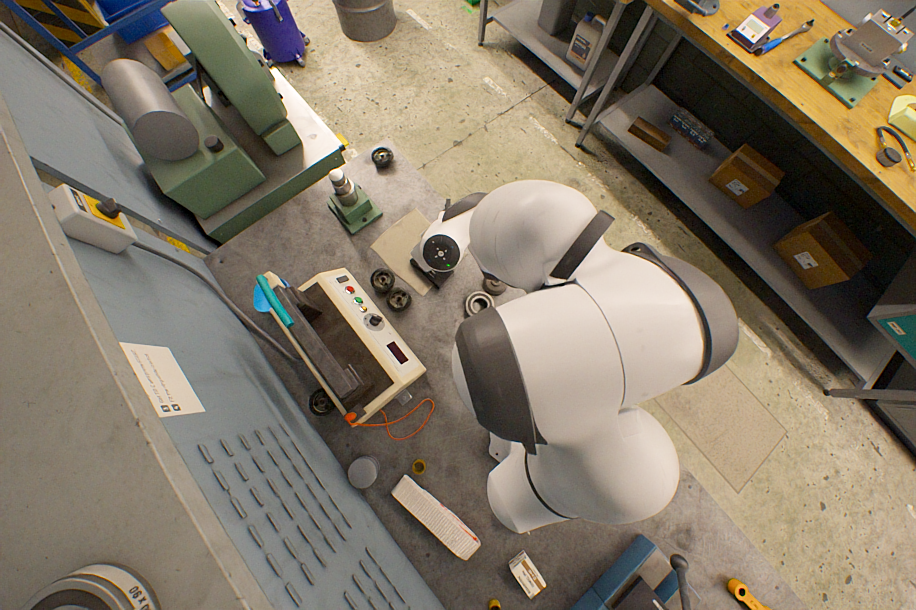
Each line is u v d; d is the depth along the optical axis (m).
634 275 0.204
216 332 0.683
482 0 1.927
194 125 0.866
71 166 0.599
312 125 1.063
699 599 0.653
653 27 1.725
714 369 0.200
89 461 0.192
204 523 0.191
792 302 1.618
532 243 0.219
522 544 0.727
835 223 1.518
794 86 1.051
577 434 0.211
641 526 0.742
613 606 0.642
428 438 0.778
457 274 0.882
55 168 0.549
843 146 0.994
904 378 1.580
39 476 0.188
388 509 0.737
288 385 0.799
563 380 0.183
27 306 0.215
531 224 0.216
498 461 0.770
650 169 1.801
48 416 0.197
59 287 0.219
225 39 0.700
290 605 0.383
